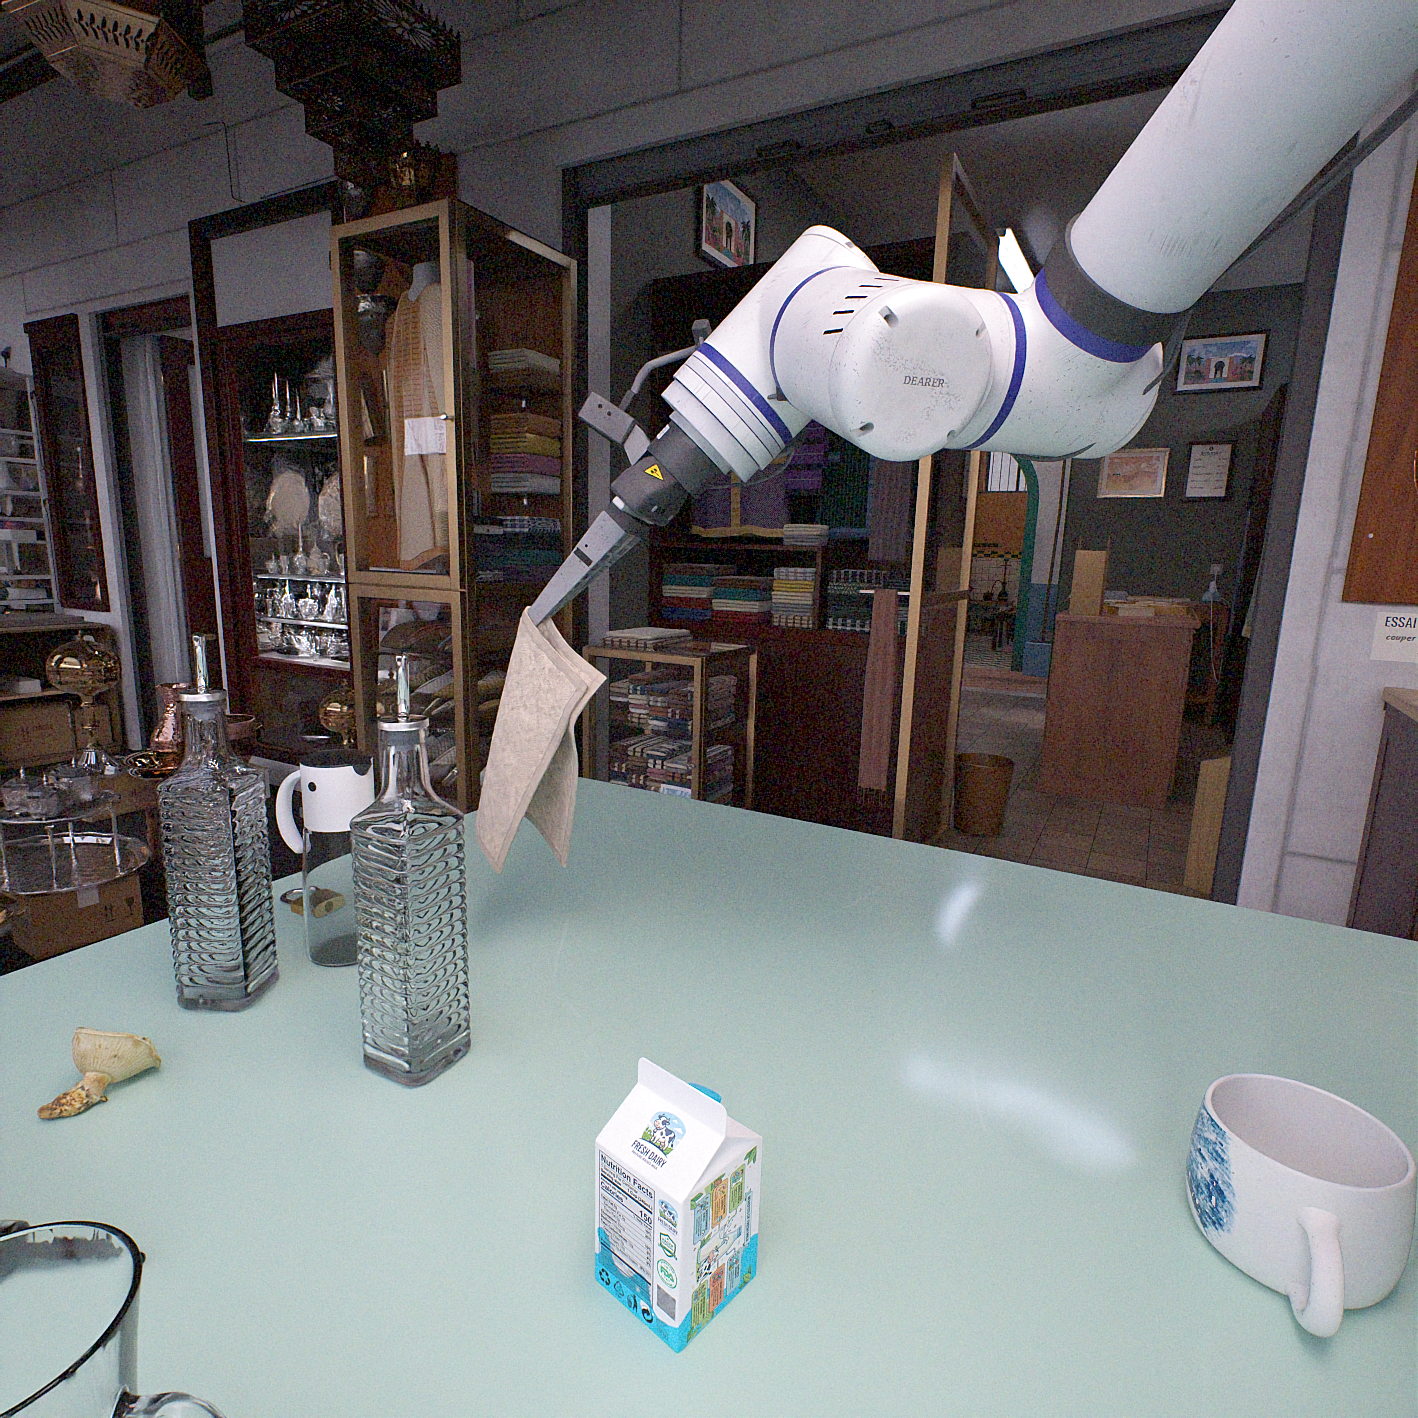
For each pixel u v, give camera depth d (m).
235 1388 0.368
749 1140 0.410
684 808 1.212
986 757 3.578
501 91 2.678
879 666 2.562
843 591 3.081
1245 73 0.386
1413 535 1.741
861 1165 0.513
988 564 12.619
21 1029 0.629
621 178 2.594
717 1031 0.652
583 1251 0.445
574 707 0.657
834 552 3.183
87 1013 0.653
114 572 4.239
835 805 3.175
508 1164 0.506
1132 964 0.780
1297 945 0.828
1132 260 0.460
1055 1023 0.677
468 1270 0.431
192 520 4.448
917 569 2.431
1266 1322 0.414
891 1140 0.536
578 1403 0.366
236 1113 0.544
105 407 4.100
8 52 3.808
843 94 2.174
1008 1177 0.507
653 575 3.409
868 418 0.489
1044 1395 0.375
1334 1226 0.404
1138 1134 0.548
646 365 0.658
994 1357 0.392
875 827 3.110
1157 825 3.626
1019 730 5.558
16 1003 0.664
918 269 2.895
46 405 4.299
